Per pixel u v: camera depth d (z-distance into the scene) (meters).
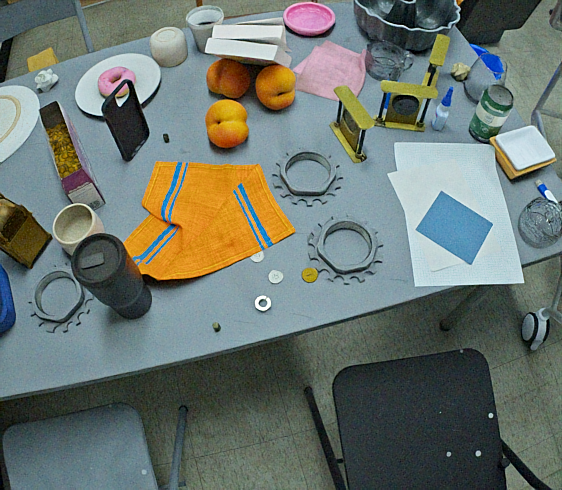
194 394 1.402
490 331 1.474
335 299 0.755
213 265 0.773
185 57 0.998
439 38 0.888
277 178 0.856
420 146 0.873
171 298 0.758
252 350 1.462
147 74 0.973
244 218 0.801
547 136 1.844
